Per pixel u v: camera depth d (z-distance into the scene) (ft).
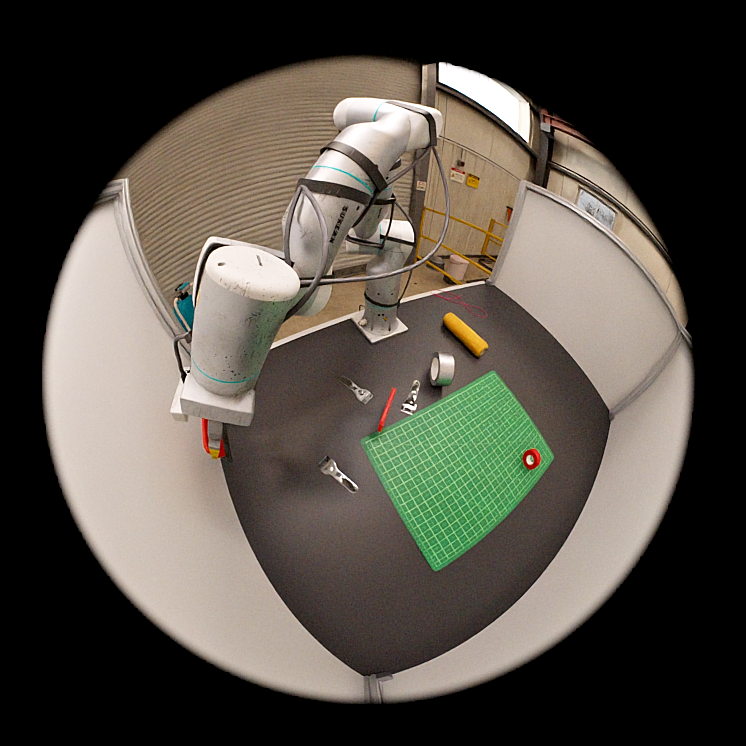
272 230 5.478
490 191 7.313
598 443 1.687
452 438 1.882
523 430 1.911
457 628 0.679
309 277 0.839
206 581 0.464
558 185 5.131
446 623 0.753
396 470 1.706
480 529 1.344
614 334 1.624
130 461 0.481
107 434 0.359
